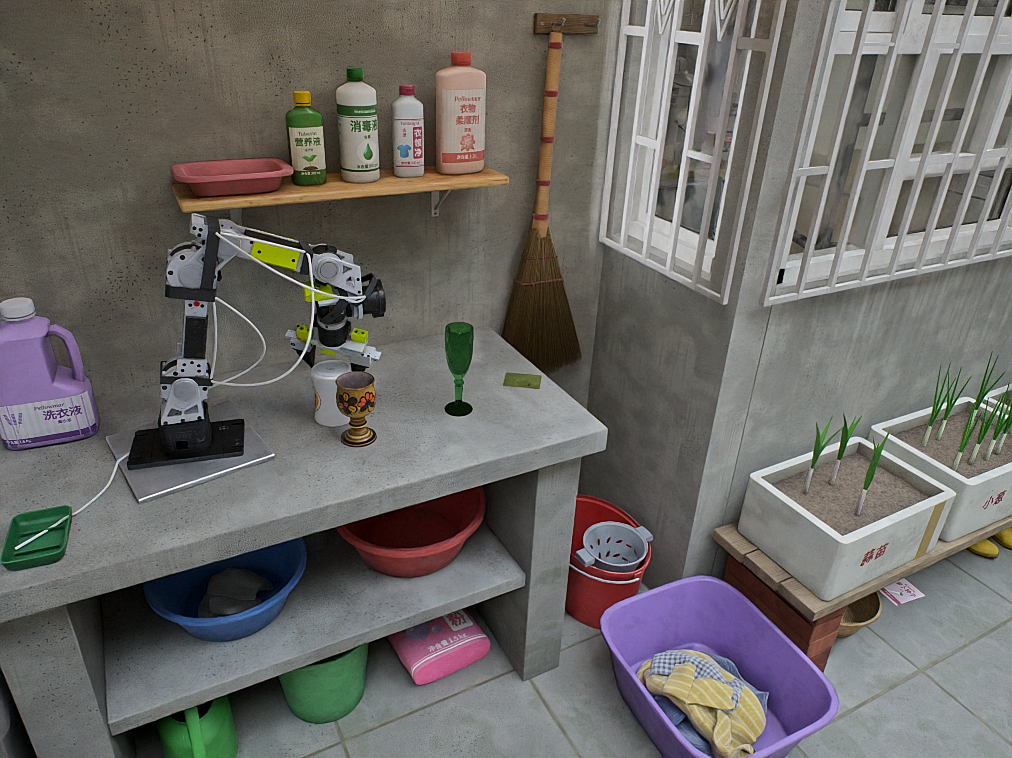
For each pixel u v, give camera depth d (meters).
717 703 1.783
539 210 1.920
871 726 1.875
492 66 1.749
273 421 1.574
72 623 1.256
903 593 2.296
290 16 1.500
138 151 1.475
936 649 2.107
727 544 1.995
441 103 1.622
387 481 1.401
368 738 1.790
